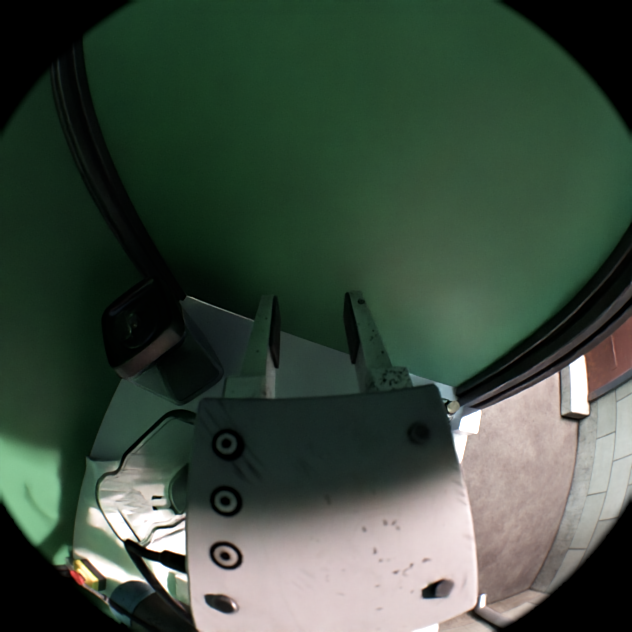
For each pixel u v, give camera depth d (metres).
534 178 0.097
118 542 0.198
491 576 0.485
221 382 0.390
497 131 0.088
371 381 0.086
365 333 0.107
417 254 0.198
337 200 0.185
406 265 0.214
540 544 0.491
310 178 0.175
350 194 0.176
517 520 0.676
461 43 0.050
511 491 0.794
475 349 0.271
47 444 0.184
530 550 0.497
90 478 0.252
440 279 0.209
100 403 0.329
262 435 0.058
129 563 0.175
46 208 0.153
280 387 0.387
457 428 0.315
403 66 0.081
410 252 0.200
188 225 0.279
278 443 0.056
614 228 0.069
